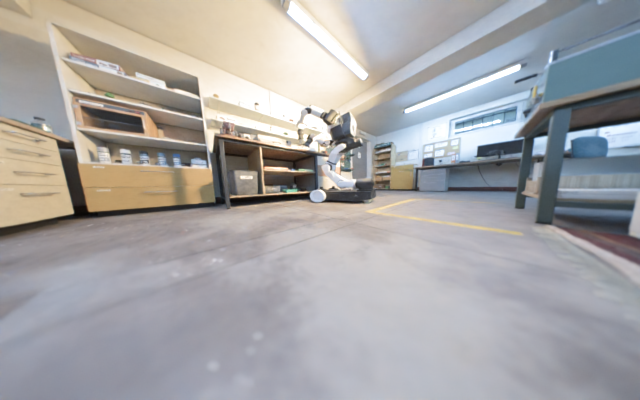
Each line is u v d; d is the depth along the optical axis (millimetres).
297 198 2106
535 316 193
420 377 136
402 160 3687
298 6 1071
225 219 836
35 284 289
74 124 906
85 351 165
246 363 150
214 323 195
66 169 1079
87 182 938
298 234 544
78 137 923
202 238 529
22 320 208
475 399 121
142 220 870
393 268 310
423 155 3331
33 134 733
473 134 2693
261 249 422
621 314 192
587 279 261
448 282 263
